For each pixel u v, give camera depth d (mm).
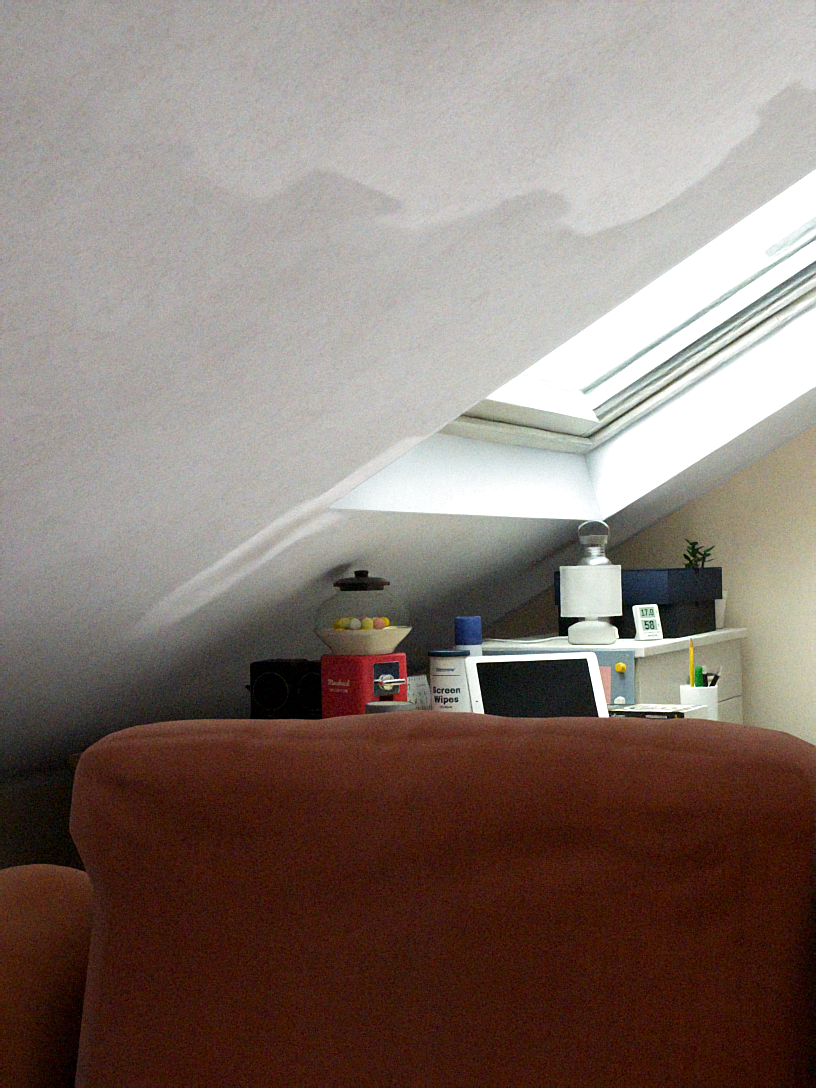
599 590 3227
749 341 3552
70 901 1800
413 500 2837
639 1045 1316
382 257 1776
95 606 2412
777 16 1714
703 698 3013
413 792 1470
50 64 1176
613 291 2270
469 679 2888
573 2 1471
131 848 1595
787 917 1319
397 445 2426
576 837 1386
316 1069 1451
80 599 2346
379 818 1475
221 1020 1502
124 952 1575
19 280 1434
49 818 3269
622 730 1437
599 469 3733
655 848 1353
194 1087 1489
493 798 1429
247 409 1989
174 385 1813
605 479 3727
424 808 1457
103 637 2581
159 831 1586
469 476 3098
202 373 1821
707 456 3646
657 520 4046
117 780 1635
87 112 1253
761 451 3913
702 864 1340
